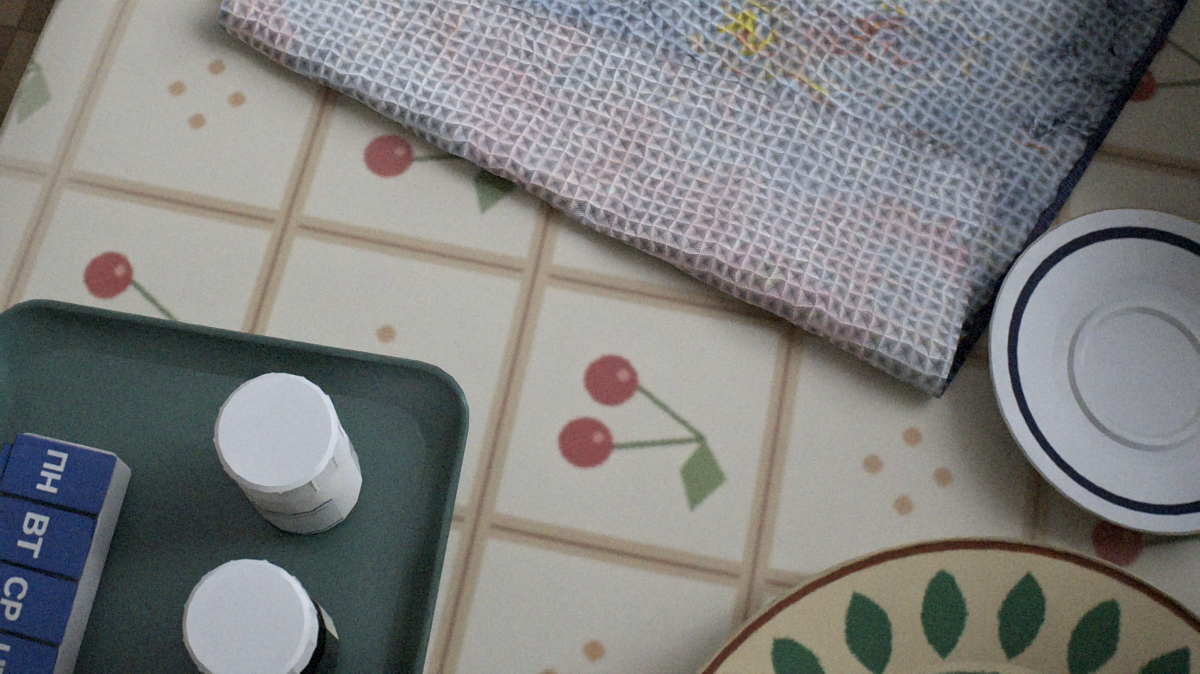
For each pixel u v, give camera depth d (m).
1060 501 0.440
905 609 0.410
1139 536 0.433
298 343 0.461
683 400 0.462
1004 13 0.518
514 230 0.492
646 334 0.473
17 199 0.504
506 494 0.450
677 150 0.497
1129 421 0.445
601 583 0.436
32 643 0.408
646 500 0.447
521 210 0.495
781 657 0.404
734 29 0.519
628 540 0.442
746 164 0.493
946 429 0.453
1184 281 0.463
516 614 0.432
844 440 0.453
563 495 0.449
